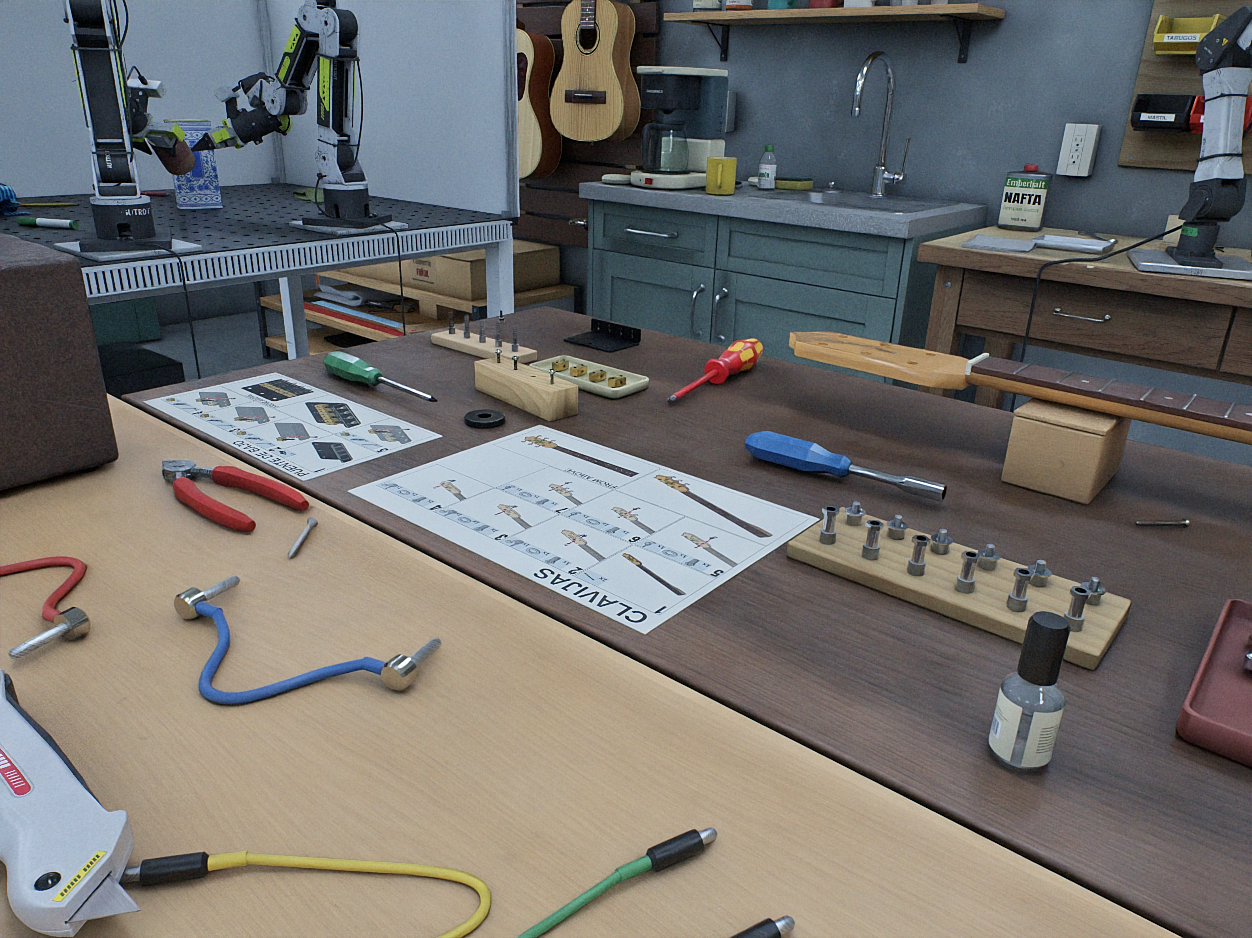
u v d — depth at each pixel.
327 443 0.789
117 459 0.743
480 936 0.336
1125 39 2.075
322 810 0.392
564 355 1.077
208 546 0.609
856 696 0.478
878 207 2.431
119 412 0.846
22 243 0.698
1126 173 2.148
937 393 2.071
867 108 2.499
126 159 1.583
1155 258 1.754
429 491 0.702
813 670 0.499
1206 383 2.163
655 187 2.461
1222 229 2.058
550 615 0.549
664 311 2.576
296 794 0.400
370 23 2.365
